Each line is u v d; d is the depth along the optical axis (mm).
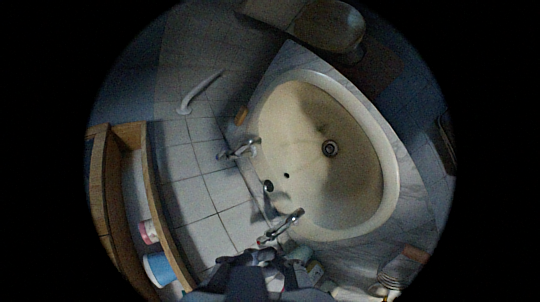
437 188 492
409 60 455
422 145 565
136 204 277
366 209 299
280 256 125
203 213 385
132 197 278
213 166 493
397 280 169
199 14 457
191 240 320
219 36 681
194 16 453
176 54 633
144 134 285
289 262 107
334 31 456
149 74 546
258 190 515
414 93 522
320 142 467
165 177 373
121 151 304
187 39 580
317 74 268
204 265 297
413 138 610
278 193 456
